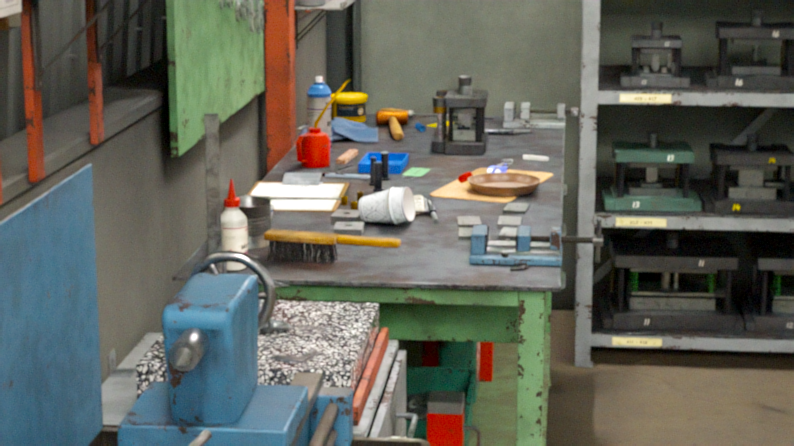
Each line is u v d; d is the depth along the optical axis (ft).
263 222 10.997
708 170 18.777
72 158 9.199
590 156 16.892
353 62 18.645
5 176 8.264
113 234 10.122
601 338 17.339
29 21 8.262
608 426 15.636
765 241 17.899
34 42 8.306
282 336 9.070
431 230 11.524
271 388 7.242
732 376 17.118
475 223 11.623
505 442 13.561
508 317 11.051
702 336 17.219
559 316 19.312
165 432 6.772
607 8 18.705
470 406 13.707
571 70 18.908
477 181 12.959
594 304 18.385
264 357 8.695
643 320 17.413
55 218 7.361
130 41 12.153
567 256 19.411
